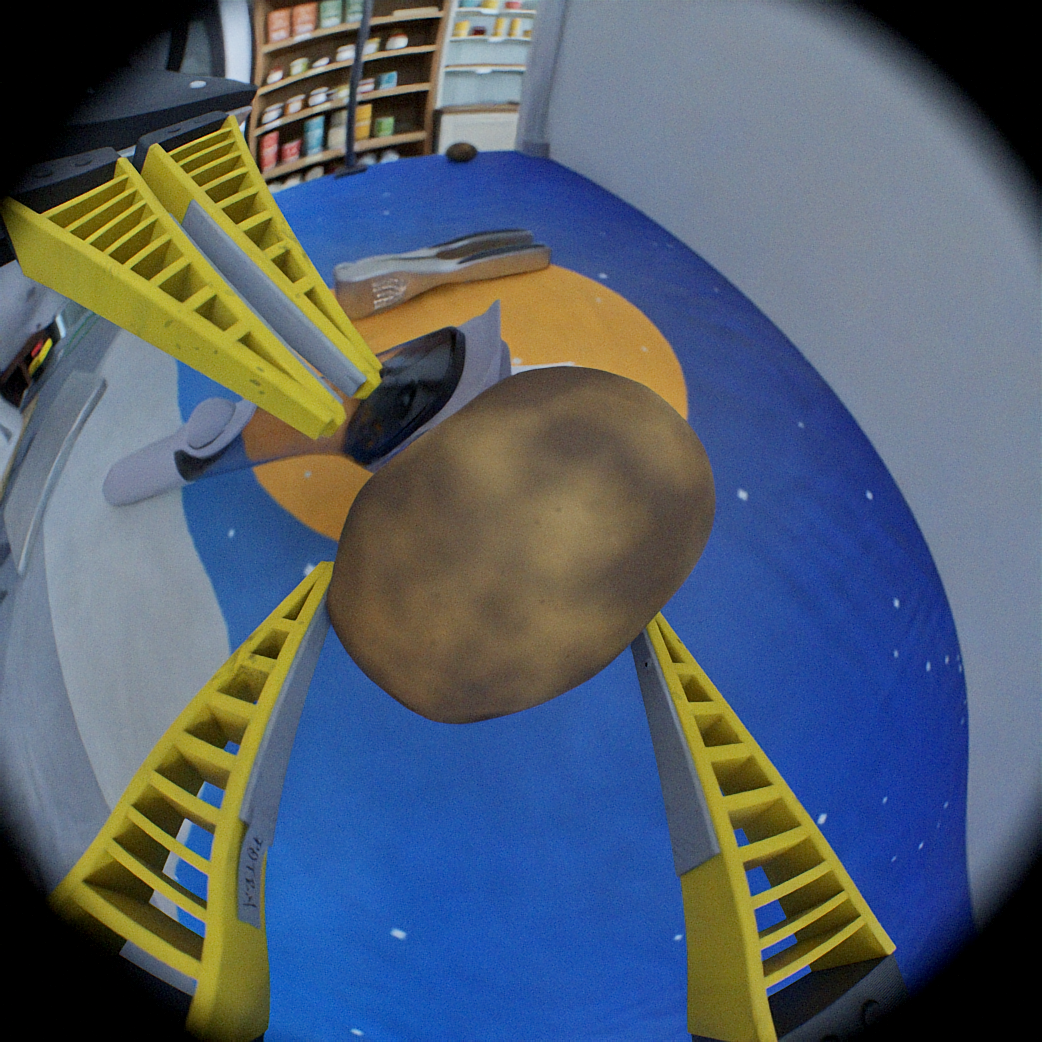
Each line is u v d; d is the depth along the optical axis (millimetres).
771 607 208
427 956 105
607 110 410
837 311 277
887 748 163
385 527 66
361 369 67
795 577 218
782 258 310
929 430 220
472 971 102
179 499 207
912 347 210
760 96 176
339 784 150
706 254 407
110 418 236
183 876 87
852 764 161
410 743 164
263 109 736
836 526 240
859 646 198
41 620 131
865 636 202
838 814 145
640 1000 83
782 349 335
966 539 194
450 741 166
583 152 523
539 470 61
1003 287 64
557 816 153
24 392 634
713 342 320
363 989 77
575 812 154
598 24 234
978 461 167
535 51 378
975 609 180
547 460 61
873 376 265
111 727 125
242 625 178
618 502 62
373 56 661
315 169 1252
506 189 478
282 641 71
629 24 195
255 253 54
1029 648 88
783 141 209
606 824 152
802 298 310
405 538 64
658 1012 71
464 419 66
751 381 300
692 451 68
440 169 538
